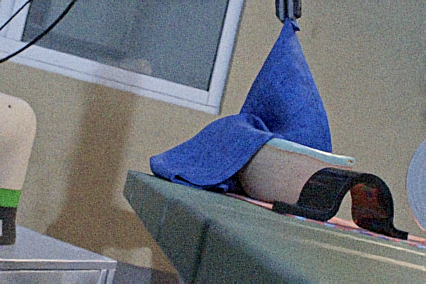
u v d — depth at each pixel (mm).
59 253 1221
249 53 2505
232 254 240
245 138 756
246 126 771
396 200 2611
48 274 1139
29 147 1198
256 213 468
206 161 786
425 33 2635
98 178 2402
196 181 736
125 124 2420
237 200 655
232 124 789
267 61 833
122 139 2418
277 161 743
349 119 2577
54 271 1150
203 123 2472
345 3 2575
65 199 2380
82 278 1215
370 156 2592
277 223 401
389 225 607
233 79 2493
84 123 2393
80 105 2391
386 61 2605
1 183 1153
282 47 825
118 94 2415
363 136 2587
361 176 587
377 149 2597
